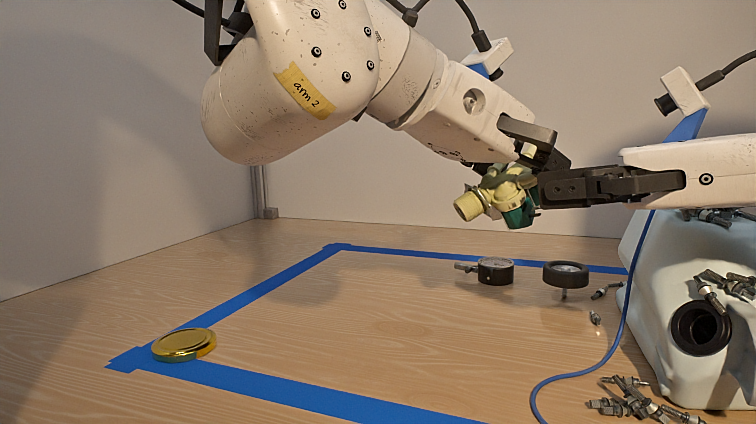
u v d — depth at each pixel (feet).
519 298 2.169
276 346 1.777
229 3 3.722
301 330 1.906
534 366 1.583
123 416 1.377
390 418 1.331
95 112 2.727
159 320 2.044
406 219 3.691
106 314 2.126
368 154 3.712
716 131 2.818
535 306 2.074
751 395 1.124
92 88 2.703
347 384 1.509
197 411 1.391
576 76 3.050
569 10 2.996
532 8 3.075
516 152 1.321
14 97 2.330
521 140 1.274
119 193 2.896
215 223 3.691
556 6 3.020
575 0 2.973
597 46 2.974
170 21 3.195
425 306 2.110
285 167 4.030
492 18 3.179
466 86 1.194
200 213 3.537
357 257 2.884
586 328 1.849
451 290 2.294
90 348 1.805
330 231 3.572
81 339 1.883
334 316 2.032
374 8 1.088
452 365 1.605
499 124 1.262
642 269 1.589
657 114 2.918
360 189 3.796
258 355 1.713
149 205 3.106
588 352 1.665
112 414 1.388
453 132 1.263
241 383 1.531
